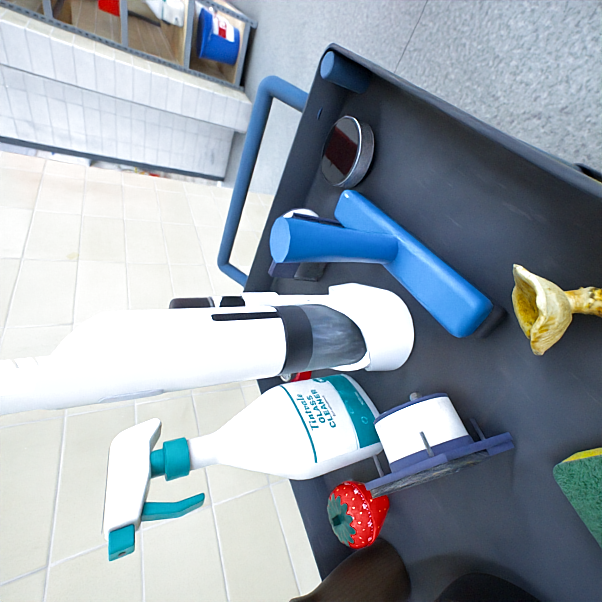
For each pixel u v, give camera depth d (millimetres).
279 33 2209
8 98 2366
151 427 286
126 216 1026
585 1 794
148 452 268
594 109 778
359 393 375
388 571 324
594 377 198
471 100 1037
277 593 502
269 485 610
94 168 1153
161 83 2330
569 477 185
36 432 538
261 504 581
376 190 360
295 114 2044
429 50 1171
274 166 2329
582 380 203
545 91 862
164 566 478
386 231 301
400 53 1288
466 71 1051
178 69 2547
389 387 350
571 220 206
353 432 331
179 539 505
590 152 784
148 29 3261
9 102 2382
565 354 210
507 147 188
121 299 790
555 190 213
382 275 356
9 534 448
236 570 503
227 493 574
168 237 1027
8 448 512
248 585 496
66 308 719
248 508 569
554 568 220
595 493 175
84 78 2165
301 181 459
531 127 891
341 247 254
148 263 915
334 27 1665
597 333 196
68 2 2774
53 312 701
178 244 1020
